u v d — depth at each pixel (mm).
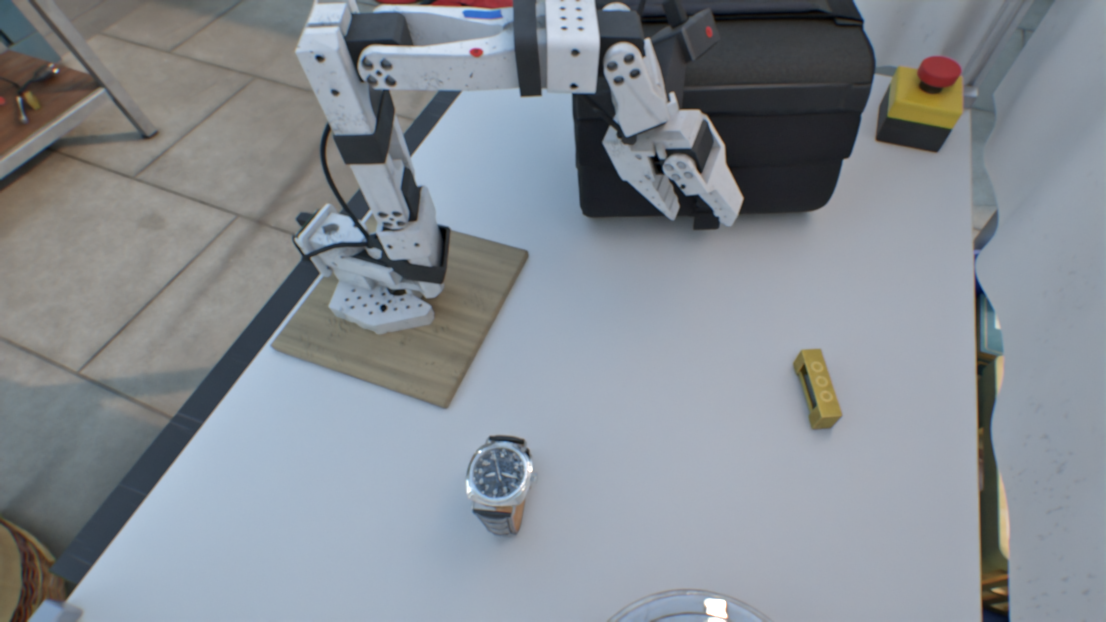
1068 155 436
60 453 1321
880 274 531
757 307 513
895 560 393
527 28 296
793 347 489
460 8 325
